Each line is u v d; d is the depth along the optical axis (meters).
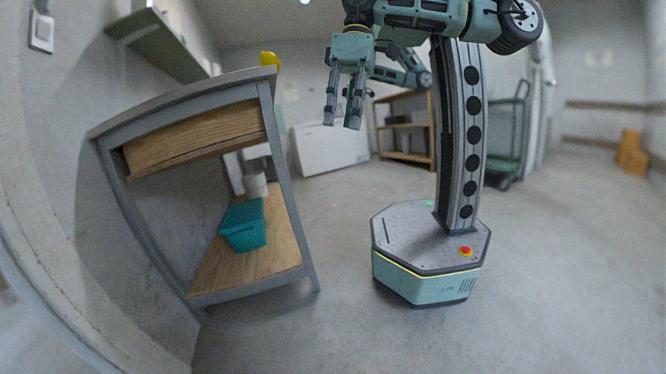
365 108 3.458
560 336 0.172
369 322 0.517
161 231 0.538
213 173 1.359
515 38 0.131
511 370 0.196
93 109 0.251
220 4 1.246
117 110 0.357
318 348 0.455
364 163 2.966
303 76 2.853
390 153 2.736
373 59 0.273
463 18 0.160
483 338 0.319
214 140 0.453
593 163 0.846
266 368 0.394
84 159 0.229
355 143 2.806
